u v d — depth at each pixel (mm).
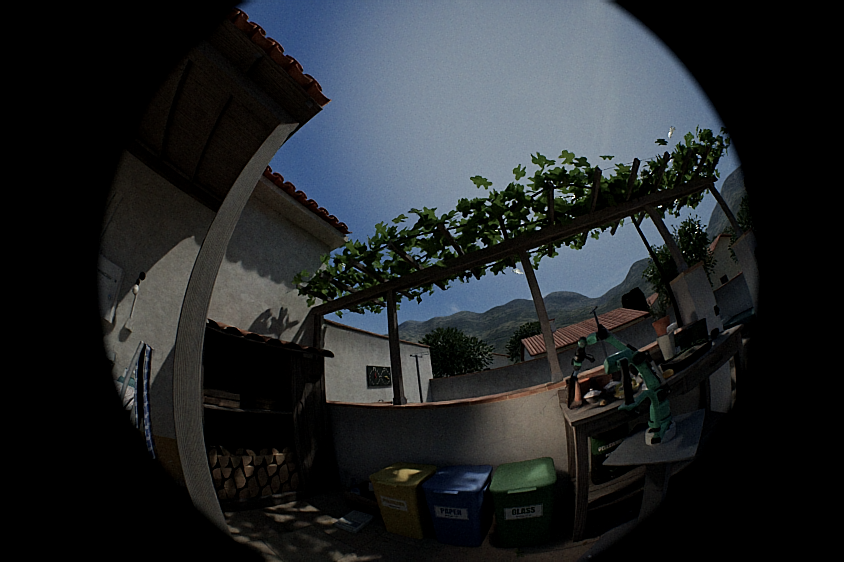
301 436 1391
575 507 467
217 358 1281
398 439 1488
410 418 1530
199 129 833
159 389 610
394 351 1909
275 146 859
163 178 896
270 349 1879
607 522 320
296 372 1672
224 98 680
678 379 464
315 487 1175
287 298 2326
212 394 913
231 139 1065
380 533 713
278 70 713
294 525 586
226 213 585
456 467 1066
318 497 1097
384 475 995
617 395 661
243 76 587
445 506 738
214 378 1173
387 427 1572
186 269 1191
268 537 346
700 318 704
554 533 452
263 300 2001
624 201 1388
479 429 1284
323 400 1802
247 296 1819
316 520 733
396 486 884
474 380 4423
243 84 603
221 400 962
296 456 1241
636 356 546
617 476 537
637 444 409
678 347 721
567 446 922
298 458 1232
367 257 1807
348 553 446
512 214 1565
